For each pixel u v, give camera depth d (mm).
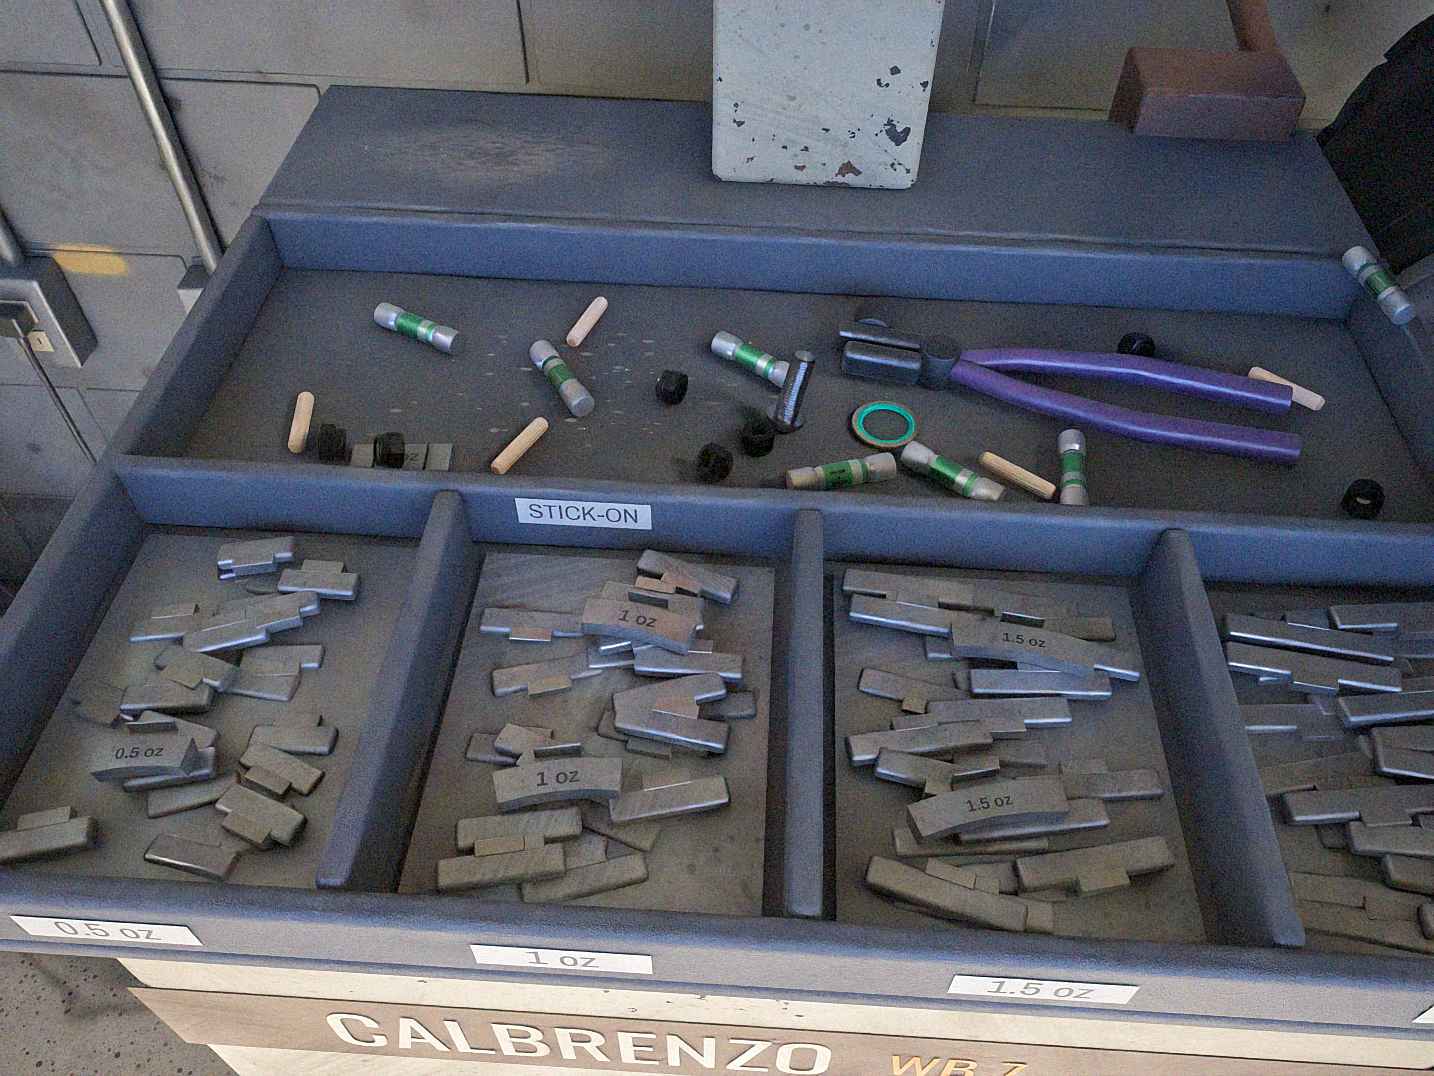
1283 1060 500
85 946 394
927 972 365
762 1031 508
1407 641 482
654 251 632
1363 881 409
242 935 375
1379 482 556
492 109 709
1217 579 508
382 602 490
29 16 1004
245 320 609
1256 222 640
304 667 465
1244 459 565
